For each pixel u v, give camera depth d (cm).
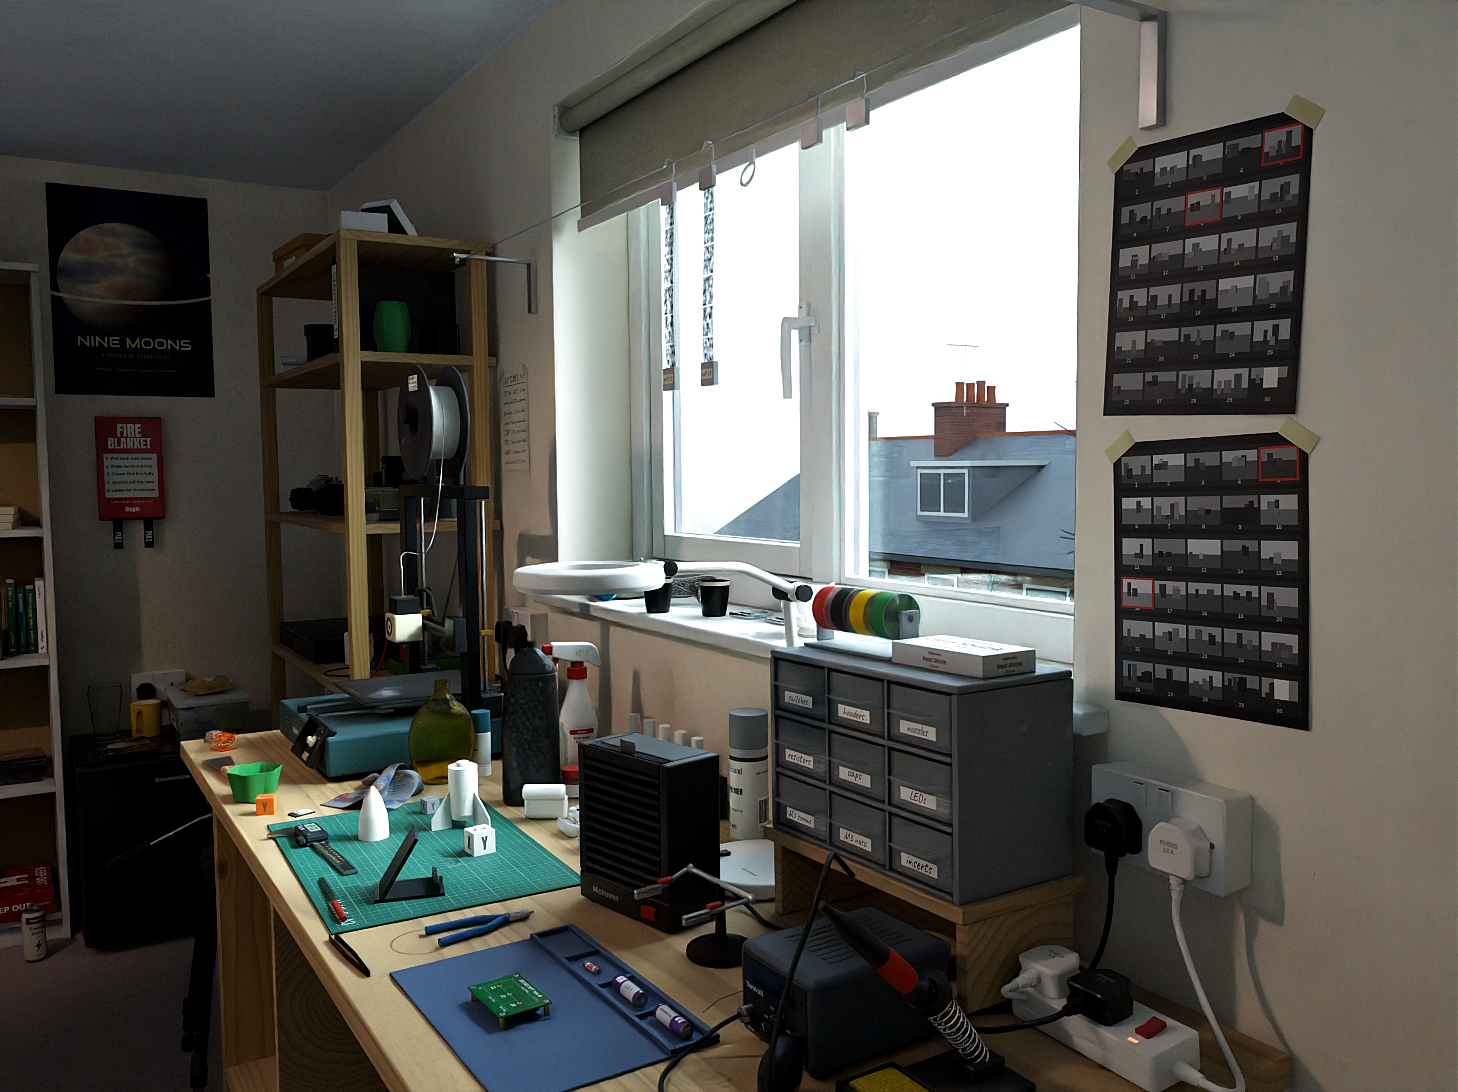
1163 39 106.0
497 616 258.5
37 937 300.4
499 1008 105.4
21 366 325.4
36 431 321.8
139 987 285.8
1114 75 111.3
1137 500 111.1
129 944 311.8
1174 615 108.1
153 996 280.8
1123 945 114.9
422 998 110.3
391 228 248.8
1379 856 92.9
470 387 249.2
